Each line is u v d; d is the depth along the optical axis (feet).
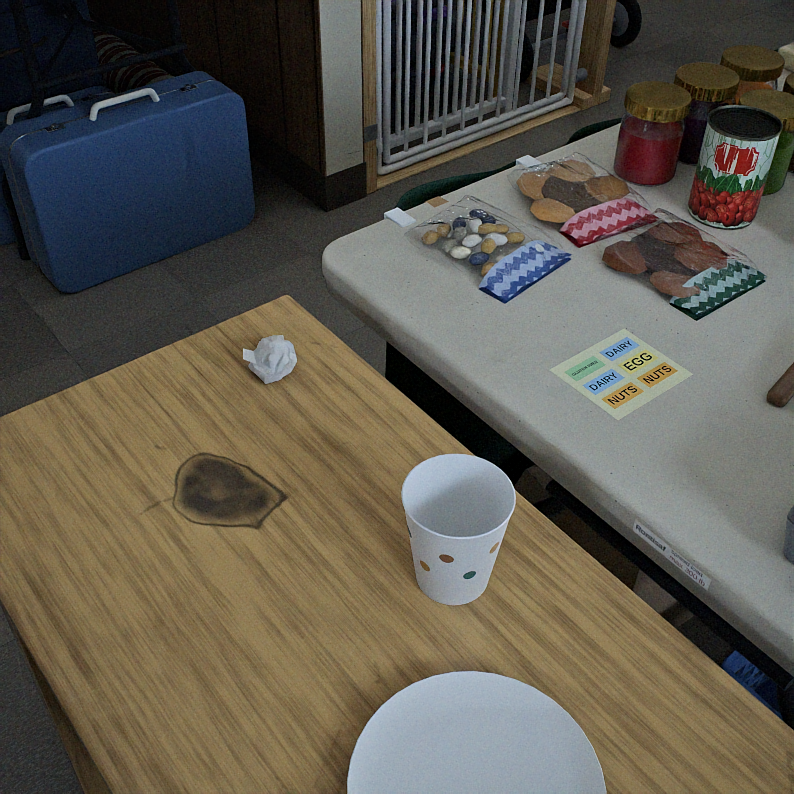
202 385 2.972
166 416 2.869
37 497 2.631
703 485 2.597
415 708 2.153
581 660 2.275
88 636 2.310
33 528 2.551
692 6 11.578
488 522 2.408
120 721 2.150
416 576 2.419
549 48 10.638
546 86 9.785
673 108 3.511
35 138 6.603
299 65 7.531
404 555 2.497
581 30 9.078
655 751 2.110
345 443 2.794
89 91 7.765
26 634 2.313
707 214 3.510
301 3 7.155
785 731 2.147
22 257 7.548
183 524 2.566
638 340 3.045
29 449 2.764
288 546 2.515
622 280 3.284
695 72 3.736
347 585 2.426
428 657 2.277
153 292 7.281
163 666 2.252
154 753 2.095
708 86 3.647
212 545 2.515
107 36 9.551
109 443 2.785
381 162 8.418
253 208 7.867
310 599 2.394
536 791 2.028
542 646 2.302
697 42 10.796
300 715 2.164
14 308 7.120
